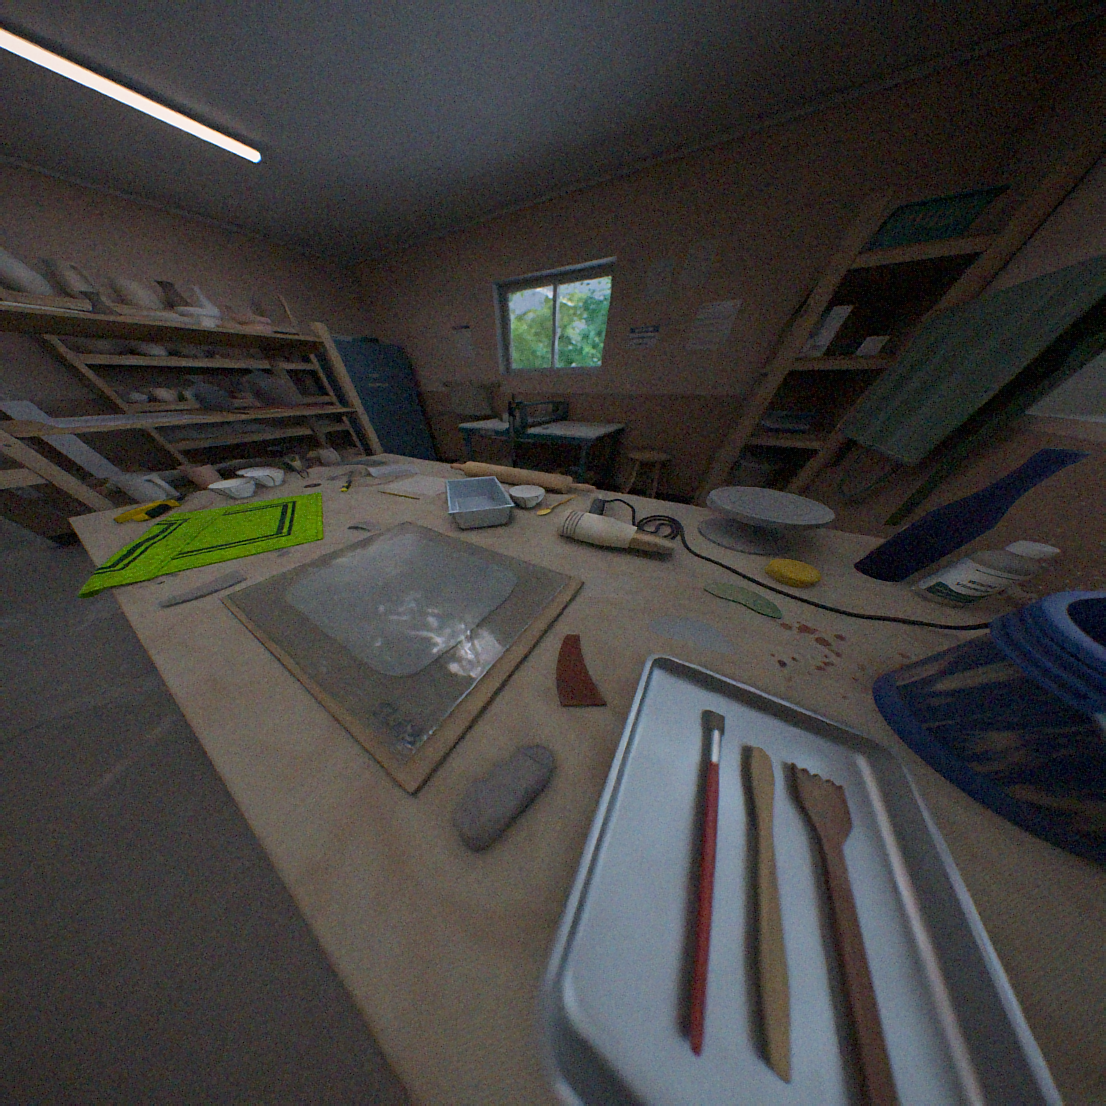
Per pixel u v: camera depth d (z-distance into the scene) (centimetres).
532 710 27.4
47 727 89.0
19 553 180.3
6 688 100.5
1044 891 17.5
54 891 60.2
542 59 94.6
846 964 14.9
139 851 65.3
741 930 16.3
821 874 18.1
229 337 91.0
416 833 19.9
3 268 131.4
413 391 299.0
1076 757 16.6
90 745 84.5
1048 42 86.9
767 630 36.0
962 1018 13.8
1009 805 19.8
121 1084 43.5
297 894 17.6
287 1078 43.9
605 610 39.3
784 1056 12.9
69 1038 46.6
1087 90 76.4
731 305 155.9
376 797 21.7
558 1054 12.5
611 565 48.9
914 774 20.9
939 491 61.6
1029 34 86.8
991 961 14.2
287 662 31.1
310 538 57.2
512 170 144.1
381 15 83.1
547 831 20.0
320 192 160.0
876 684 29.0
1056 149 77.1
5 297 127.1
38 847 65.9
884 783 21.6
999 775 19.7
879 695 27.7
